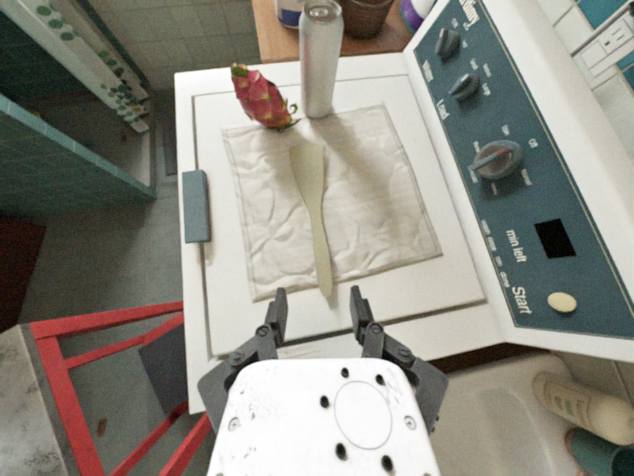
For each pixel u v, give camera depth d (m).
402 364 0.125
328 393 0.098
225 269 0.338
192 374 0.307
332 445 0.080
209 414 0.106
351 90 0.432
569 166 0.256
